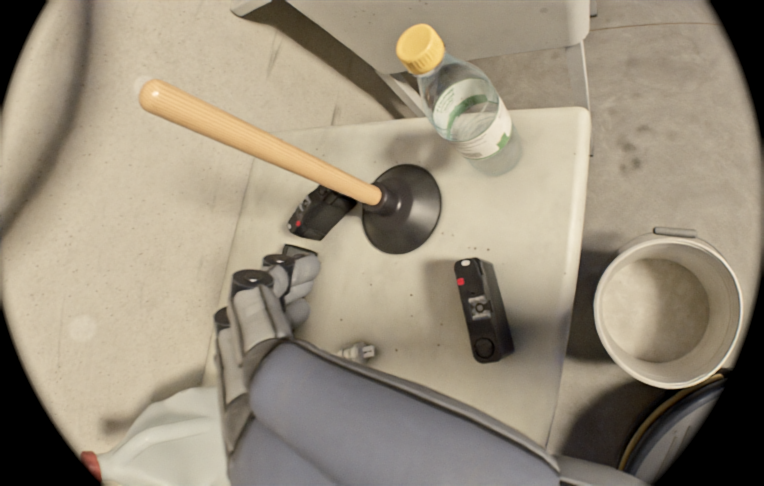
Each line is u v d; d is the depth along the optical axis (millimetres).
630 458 588
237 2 616
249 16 679
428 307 409
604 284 741
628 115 959
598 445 808
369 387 64
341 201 486
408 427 56
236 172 691
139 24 511
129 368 537
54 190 438
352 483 55
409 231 424
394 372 413
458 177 426
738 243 728
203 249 644
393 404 60
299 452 62
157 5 530
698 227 798
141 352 555
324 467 58
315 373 67
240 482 71
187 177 609
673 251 700
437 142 456
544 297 340
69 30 426
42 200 425
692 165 834
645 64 955
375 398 61
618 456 706
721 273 593
